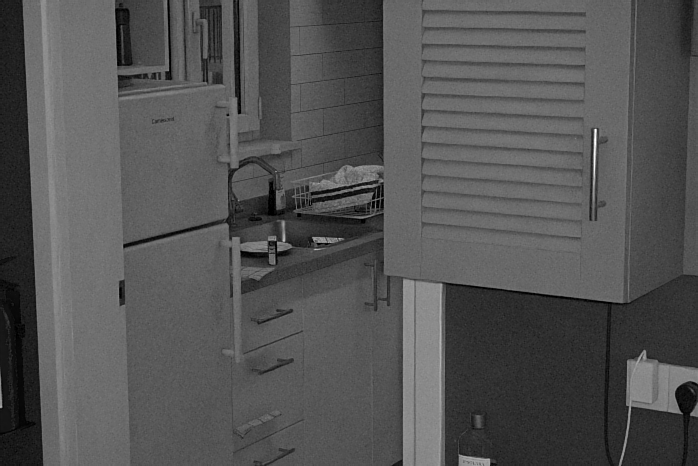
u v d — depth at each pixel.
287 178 5.363
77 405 3.246
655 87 2.259
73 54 3.137
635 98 2.191
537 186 2.284
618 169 2.198
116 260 3.315
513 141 2.286
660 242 2.339
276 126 5.388
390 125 2.392
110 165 3.269
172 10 4.960
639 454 2.555
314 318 4.490
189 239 3.848
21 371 3.306
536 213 2.283
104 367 3.312
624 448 2.516
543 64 2.250
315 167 5.515
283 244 4.543
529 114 2.263
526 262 2.302
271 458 4.356
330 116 5.573
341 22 5.581
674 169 2.365
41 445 3.315
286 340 4.369
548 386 2.627
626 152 2.188
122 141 3.588
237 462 4.208
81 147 3.184
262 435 4.305
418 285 2.716
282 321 4.342
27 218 3.230
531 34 2.248
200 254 3.894
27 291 3.264
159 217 3.734
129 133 3.607
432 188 2.372
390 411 4.945
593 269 2.244
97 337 3.283
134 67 4.274
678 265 2.423
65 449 3.269
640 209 2.250
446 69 2.330
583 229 2.243
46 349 3.238
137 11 4.385
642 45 2.197
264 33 5.353
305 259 4.394
